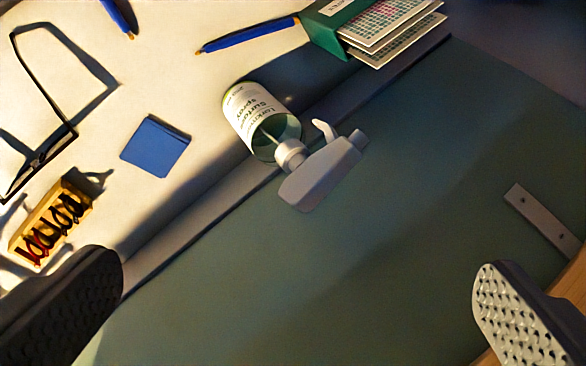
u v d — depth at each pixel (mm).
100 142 417
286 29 442
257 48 442
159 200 515
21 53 301
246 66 451
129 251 544
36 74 325
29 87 329
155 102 423
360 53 392
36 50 309
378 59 373
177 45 392
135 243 541
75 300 79
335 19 384
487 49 459
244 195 503
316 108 528
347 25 380
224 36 412
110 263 97
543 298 68
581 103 340
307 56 481
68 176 420
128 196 485
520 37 439
